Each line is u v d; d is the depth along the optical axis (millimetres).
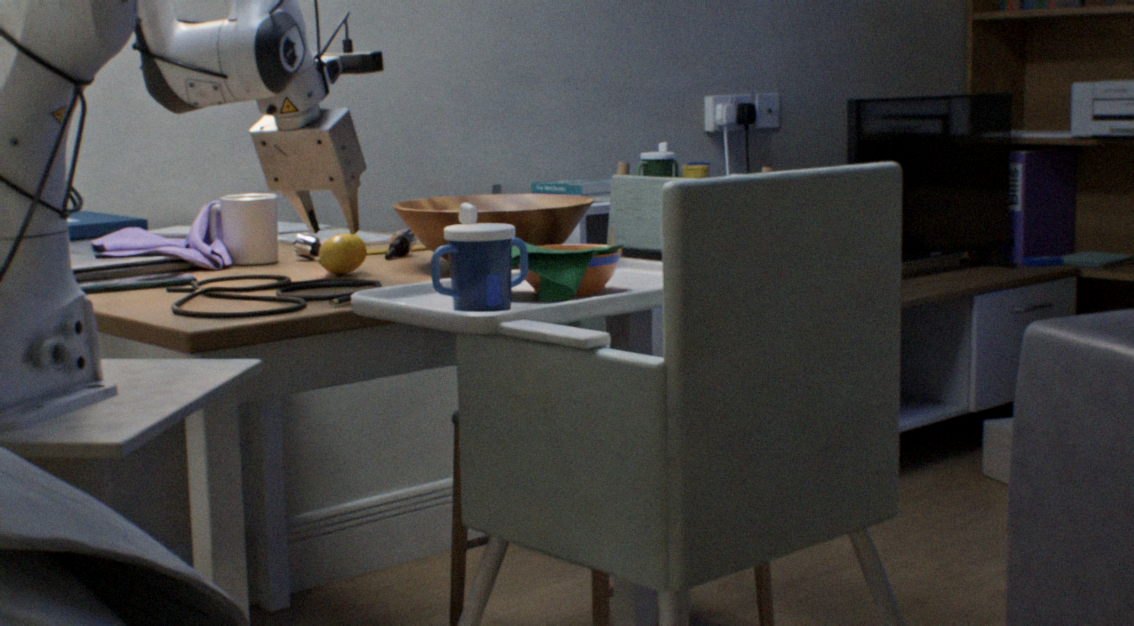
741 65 3751
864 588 2943
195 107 1786
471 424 1544
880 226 1503
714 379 1359
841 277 1469
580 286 1675
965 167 4090
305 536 2998
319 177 1914
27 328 1220
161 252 2066
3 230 1239
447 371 3221
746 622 2775
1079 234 4473
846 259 1471
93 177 2649
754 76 3788
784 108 3877
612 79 3462
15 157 1236
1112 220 4389
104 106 2650
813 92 3948
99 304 1786
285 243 2426
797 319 1430
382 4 3020
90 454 1129
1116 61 4324
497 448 1516
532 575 3066
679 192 1306
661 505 1350
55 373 1256
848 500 1512
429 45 3107
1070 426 1541
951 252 4086
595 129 3441
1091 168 4420
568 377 1422
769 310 1401
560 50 3348
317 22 1873
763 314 1396
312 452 3011
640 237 2649
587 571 3083
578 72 3390
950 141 4031
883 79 4144
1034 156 4290
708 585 2981
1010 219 4315
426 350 1833
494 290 1555
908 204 3931
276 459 2861
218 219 2208
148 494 2779
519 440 1488
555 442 1447
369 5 3000
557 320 1532
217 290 1829
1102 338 1509
